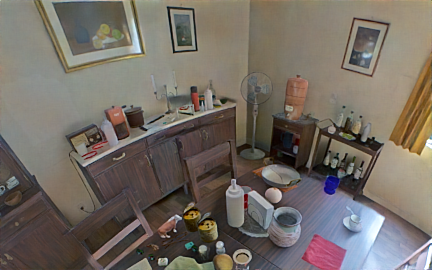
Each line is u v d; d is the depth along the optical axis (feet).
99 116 4.310
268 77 6.429
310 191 3.866
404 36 3.532
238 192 2.660
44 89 2.855
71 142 3.793
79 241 2.521
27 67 2.353
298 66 5.980
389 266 6.124
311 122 6.804
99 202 5.941
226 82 6.879
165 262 2.666
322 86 6.101
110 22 2.900
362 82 5.205
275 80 6.907
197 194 4.058
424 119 4.712
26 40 2.060
